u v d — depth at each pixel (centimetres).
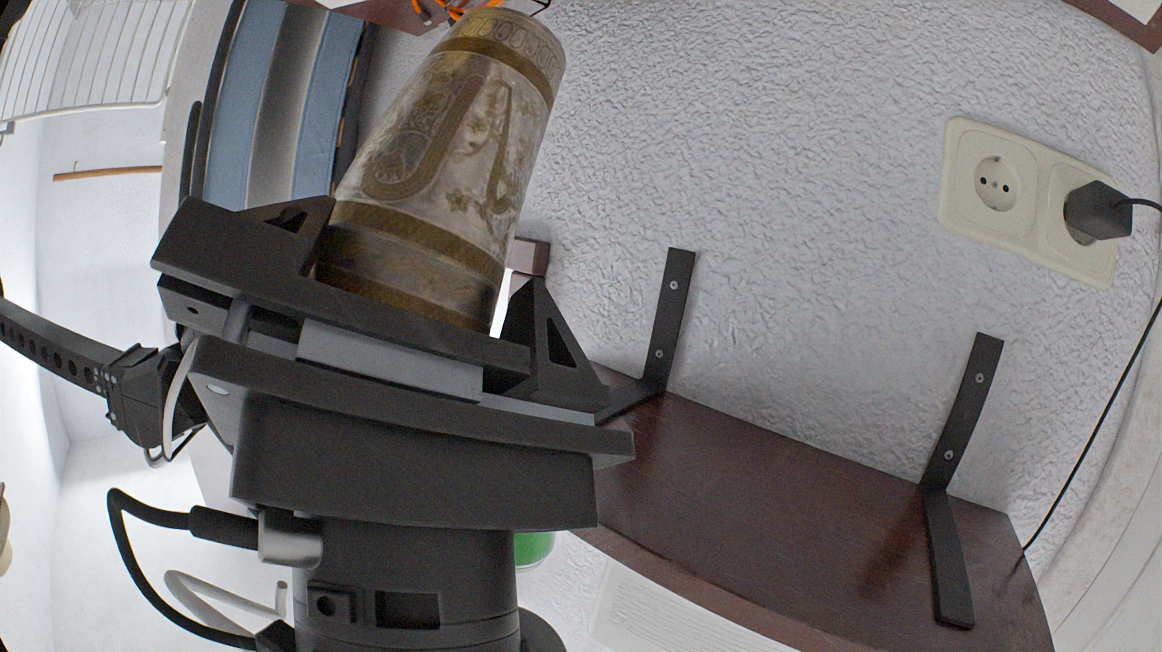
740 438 27.8
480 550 7.4
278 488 5.0
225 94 38.3
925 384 22.6
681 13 29.3
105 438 105.5
